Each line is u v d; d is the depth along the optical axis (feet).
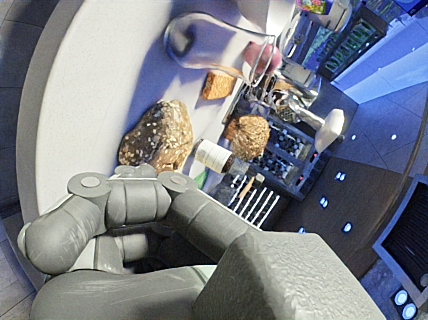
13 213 1.603
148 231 0.226
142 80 0.402
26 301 2.125
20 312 1.787
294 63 1.696
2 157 1.262
